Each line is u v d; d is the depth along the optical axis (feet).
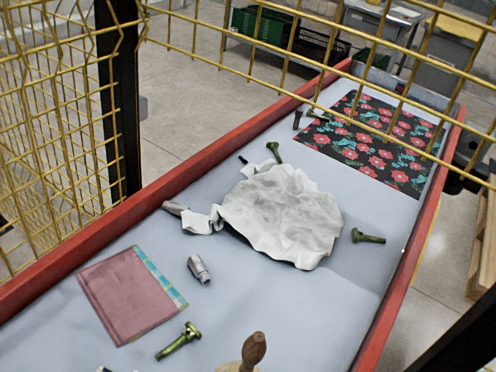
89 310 1.696
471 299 5.740
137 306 1.742
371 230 2.403
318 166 2.864
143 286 1.833
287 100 3.320
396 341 5.113
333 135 3.249
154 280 1.870
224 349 1.658
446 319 5.498
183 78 10.559
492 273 5.722
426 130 3.636
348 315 1.886
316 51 11.662
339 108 3.679
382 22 1.179
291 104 3.419
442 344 1.574
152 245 2.059
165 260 1.995
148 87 9.868
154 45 12.281
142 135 8.116
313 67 11.042
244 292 1.914
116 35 1.714
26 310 1.631
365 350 1.590
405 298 5.734
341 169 2.880
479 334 1.382
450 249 6.739
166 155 7.688
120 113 2.001
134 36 1.790
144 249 2.029
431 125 3.748
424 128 3.663
